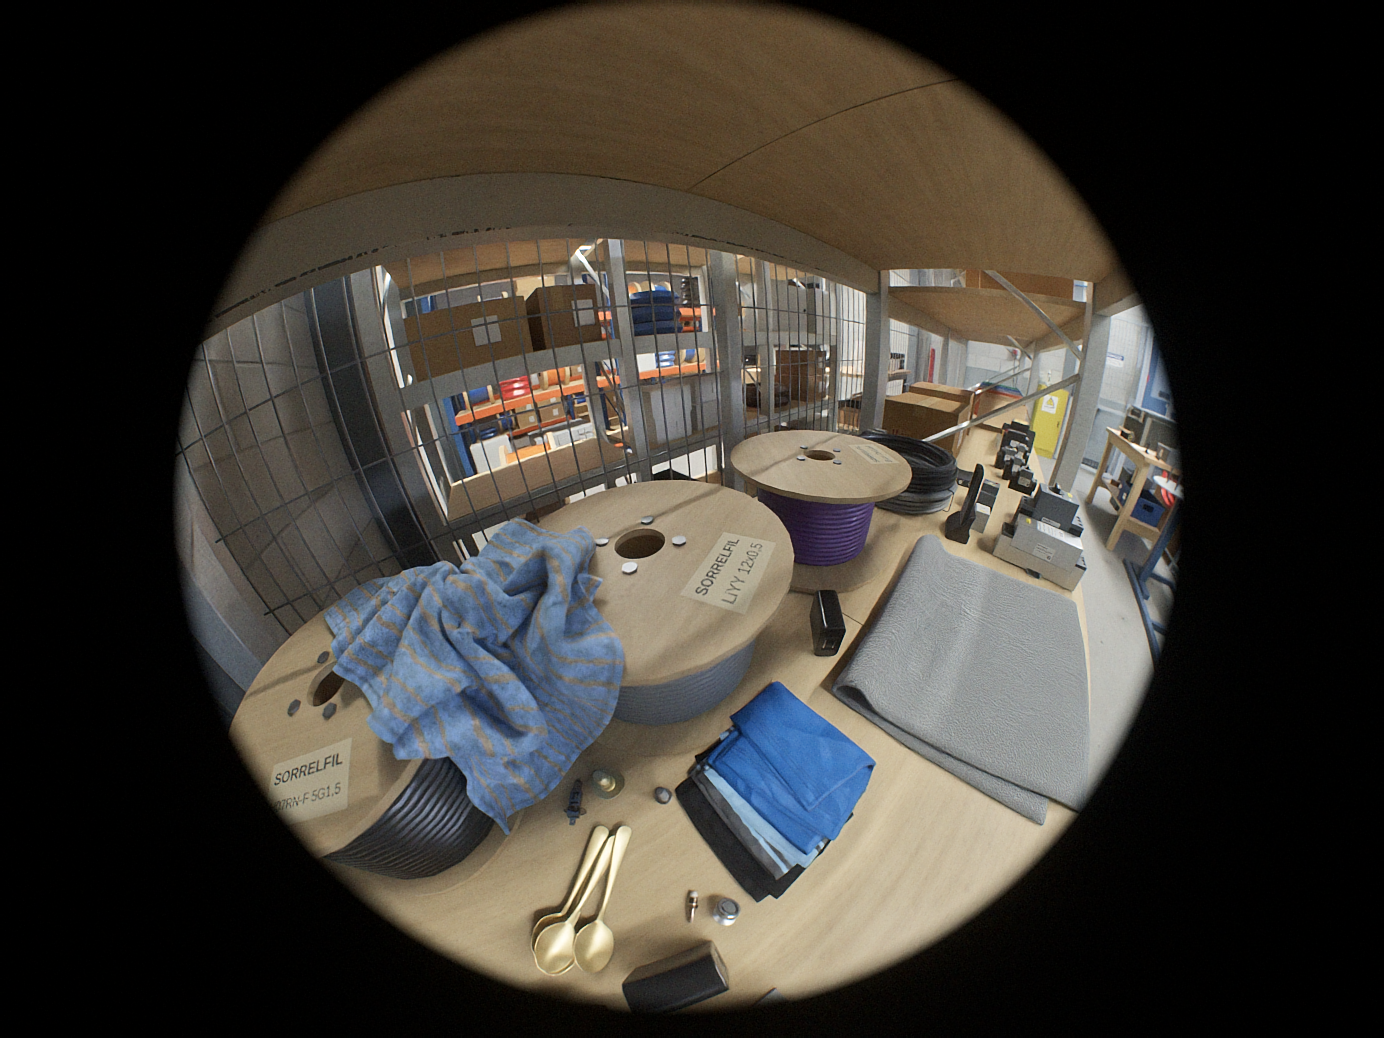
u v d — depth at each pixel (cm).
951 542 48.8
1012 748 15.9
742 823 18.7
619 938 10.5
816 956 7.6
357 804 8.0
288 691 12.8
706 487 42.5
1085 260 19.2
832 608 34.4
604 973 7.6
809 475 42.7
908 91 8.9
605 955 9.0
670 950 9.7
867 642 32.1
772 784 20.9
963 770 17.0
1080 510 146.4
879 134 16.0
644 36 7.5
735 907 12.1
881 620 34.6
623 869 16.2
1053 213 14.4
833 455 49.6
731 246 42.9
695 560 28.8
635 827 19.8
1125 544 96.2
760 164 26.2
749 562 27.6
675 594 25.1
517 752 15.8
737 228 41.1
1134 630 52.2
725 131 19.8
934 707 23.7
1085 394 36.5
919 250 48.0
